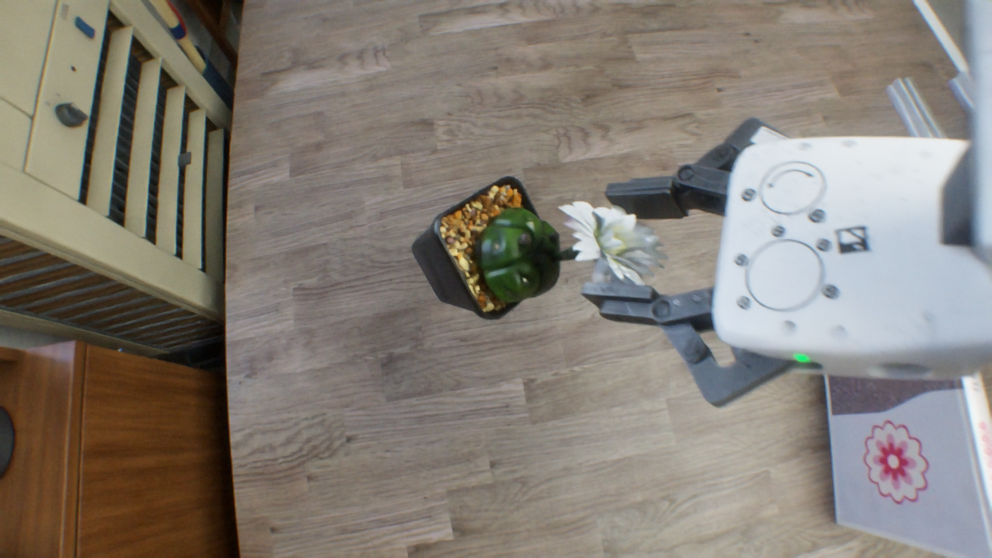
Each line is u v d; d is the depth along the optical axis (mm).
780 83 680
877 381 454
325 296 595
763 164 190
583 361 563
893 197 149
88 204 611
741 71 687
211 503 811
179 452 752
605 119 662
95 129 656
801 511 502
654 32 712
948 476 359
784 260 170
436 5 739
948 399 365
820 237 163
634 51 700
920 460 389
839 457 505
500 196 320
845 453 495
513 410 549
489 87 683
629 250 250
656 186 228
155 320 851
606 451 532
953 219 120
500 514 515
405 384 561
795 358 168
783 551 490
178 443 755
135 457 644
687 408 543
